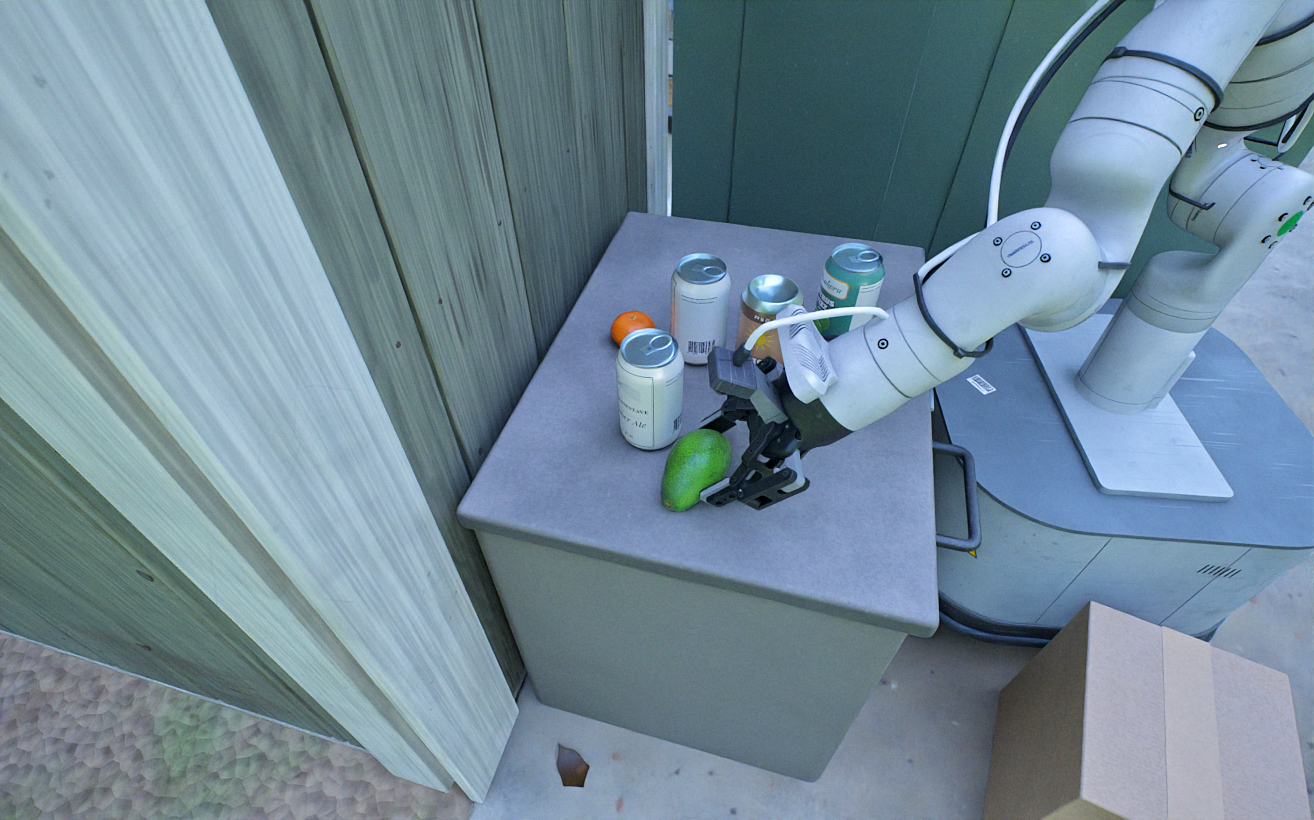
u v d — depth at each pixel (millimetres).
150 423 376
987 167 1062
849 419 514
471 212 623
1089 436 840
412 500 574
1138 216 427
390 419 555
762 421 579
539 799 920
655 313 841
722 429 643
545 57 718
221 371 355
